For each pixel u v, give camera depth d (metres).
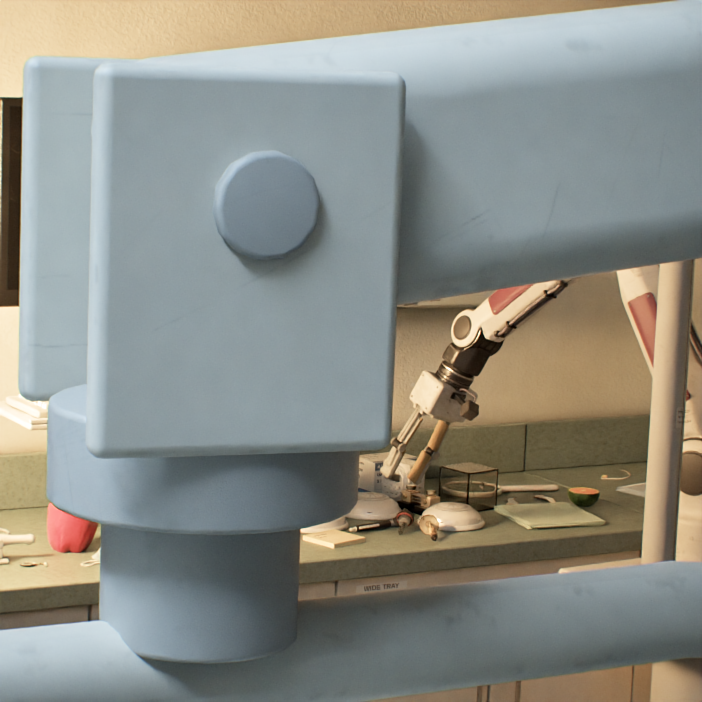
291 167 0.413
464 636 0.485
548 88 0.447
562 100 0.448
